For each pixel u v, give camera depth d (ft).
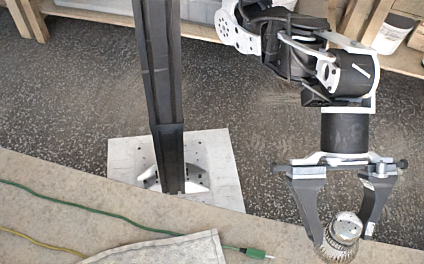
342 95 1.170
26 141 4.791
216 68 5.924
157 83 1.643
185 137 3.152
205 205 1.630
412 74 5.374
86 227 1.521
